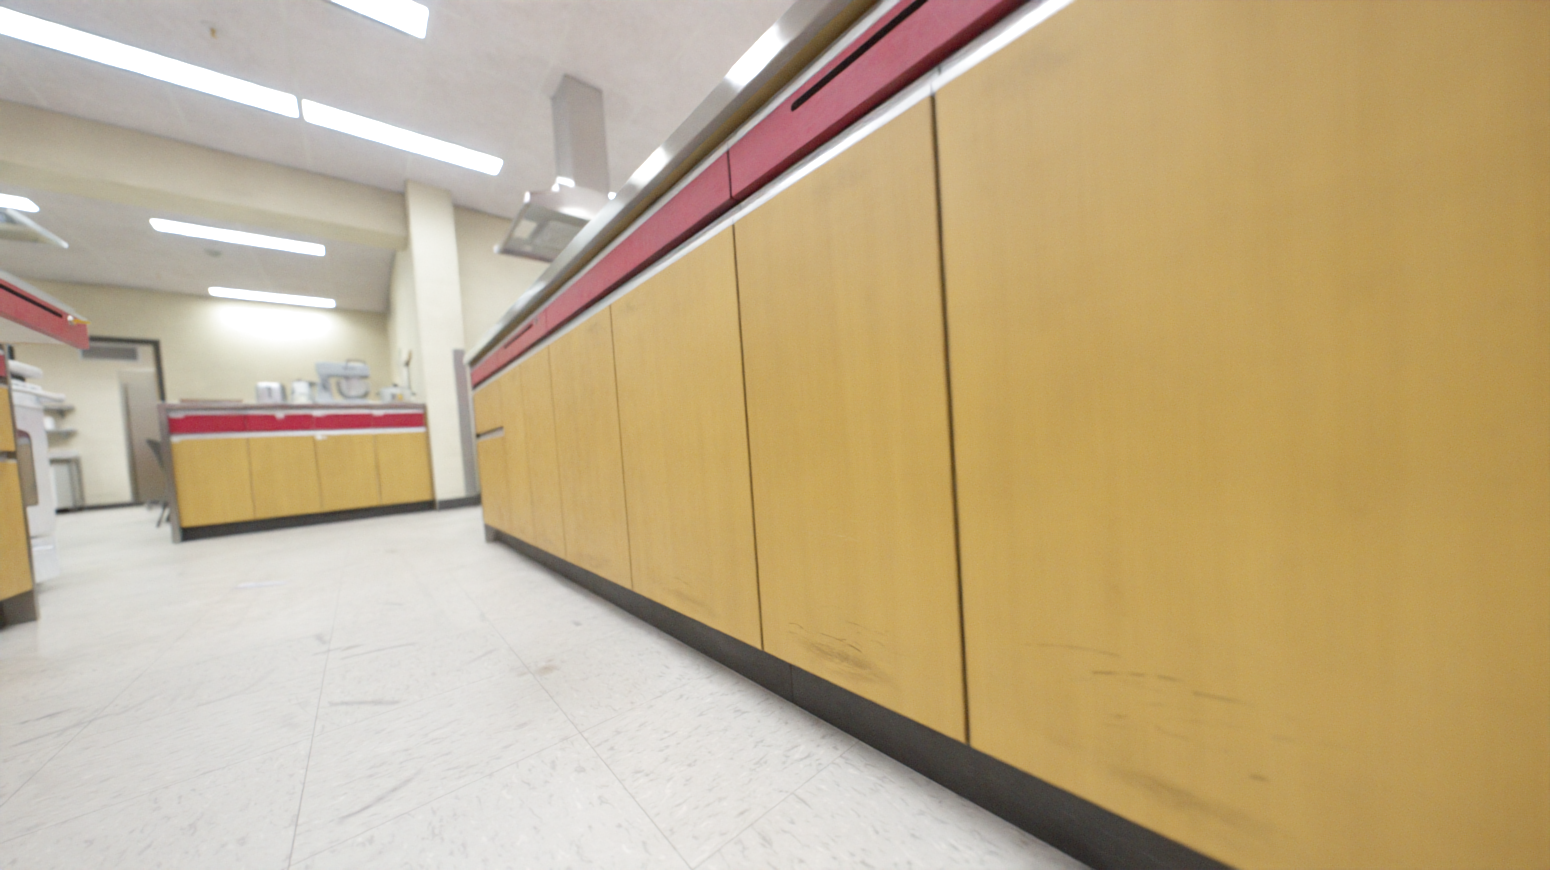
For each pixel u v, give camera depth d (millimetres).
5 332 1019
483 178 3797
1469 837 243
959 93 410
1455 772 244
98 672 1019
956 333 428
